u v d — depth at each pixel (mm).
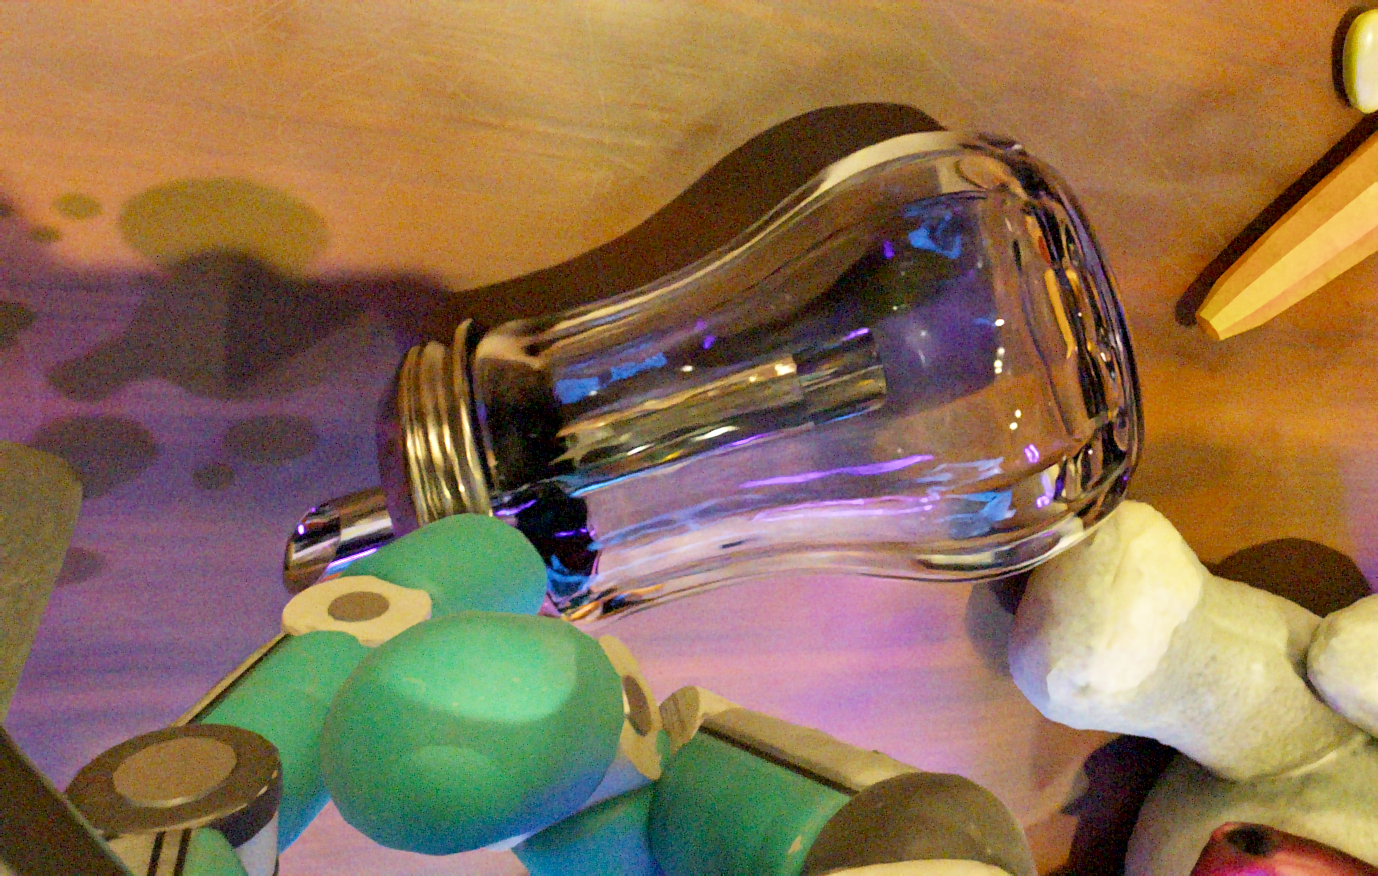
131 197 224
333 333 248
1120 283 340
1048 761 389
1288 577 415
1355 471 414
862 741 349
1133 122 324
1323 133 357
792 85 276
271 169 233
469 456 215
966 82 297
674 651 310
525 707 116
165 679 254
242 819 137
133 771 137
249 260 236
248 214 233
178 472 243
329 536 241
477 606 183
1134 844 394
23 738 245
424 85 241
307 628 166
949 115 298
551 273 264
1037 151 313
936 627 348
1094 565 324
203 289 234
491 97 247
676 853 132
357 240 244
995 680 366
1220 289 344
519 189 256
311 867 283
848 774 117
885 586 335
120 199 223
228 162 229
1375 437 413
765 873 114
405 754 112
